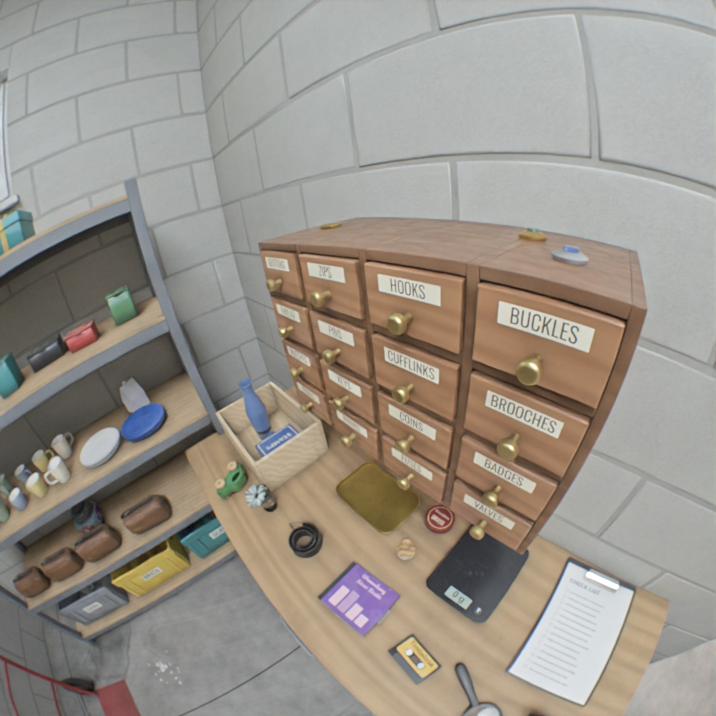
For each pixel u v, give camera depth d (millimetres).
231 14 503
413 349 310
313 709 663
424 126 395
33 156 478
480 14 216
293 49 466
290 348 549
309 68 474
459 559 572
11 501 511
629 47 116
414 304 277
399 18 291
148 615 962
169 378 1218
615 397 167
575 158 266
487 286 212
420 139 414
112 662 647
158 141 832
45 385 550
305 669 832
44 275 695
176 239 1056
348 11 329
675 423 278
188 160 956
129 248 927
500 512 307
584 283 168
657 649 297
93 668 561
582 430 192
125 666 659
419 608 502
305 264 386
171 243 1047
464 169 392
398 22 298
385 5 285
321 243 363
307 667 840
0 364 470
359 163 531
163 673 699
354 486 811
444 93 338
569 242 282
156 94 723
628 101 167
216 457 952
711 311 195
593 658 279
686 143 137
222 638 932
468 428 293
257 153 773
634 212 239
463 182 405
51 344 640
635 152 199
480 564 550
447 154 398
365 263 302
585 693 217
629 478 366
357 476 840
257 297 1245
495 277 209
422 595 527
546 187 316
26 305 663
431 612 489
